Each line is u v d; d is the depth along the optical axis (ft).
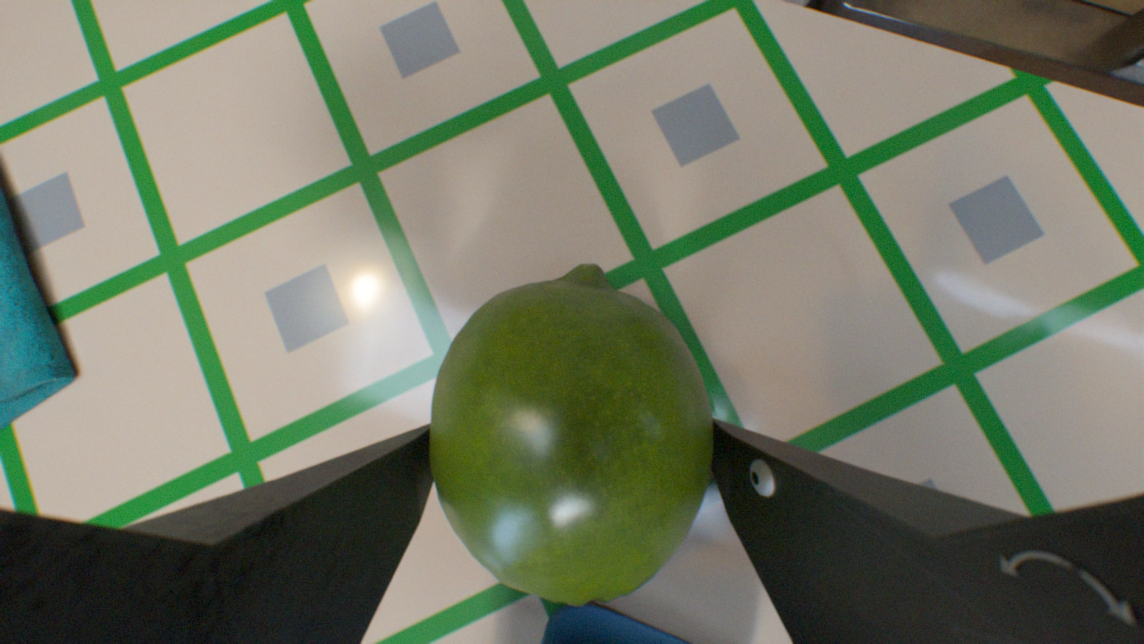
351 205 0.459
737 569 0.405
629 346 0.254
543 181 0.455
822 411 0.419
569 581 0.247
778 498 0.232
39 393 0.437
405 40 0.479
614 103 0.463
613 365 0.246
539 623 0.405
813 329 0.429
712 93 0.461
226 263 0.455
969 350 0.422
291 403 0.436
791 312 0.431
